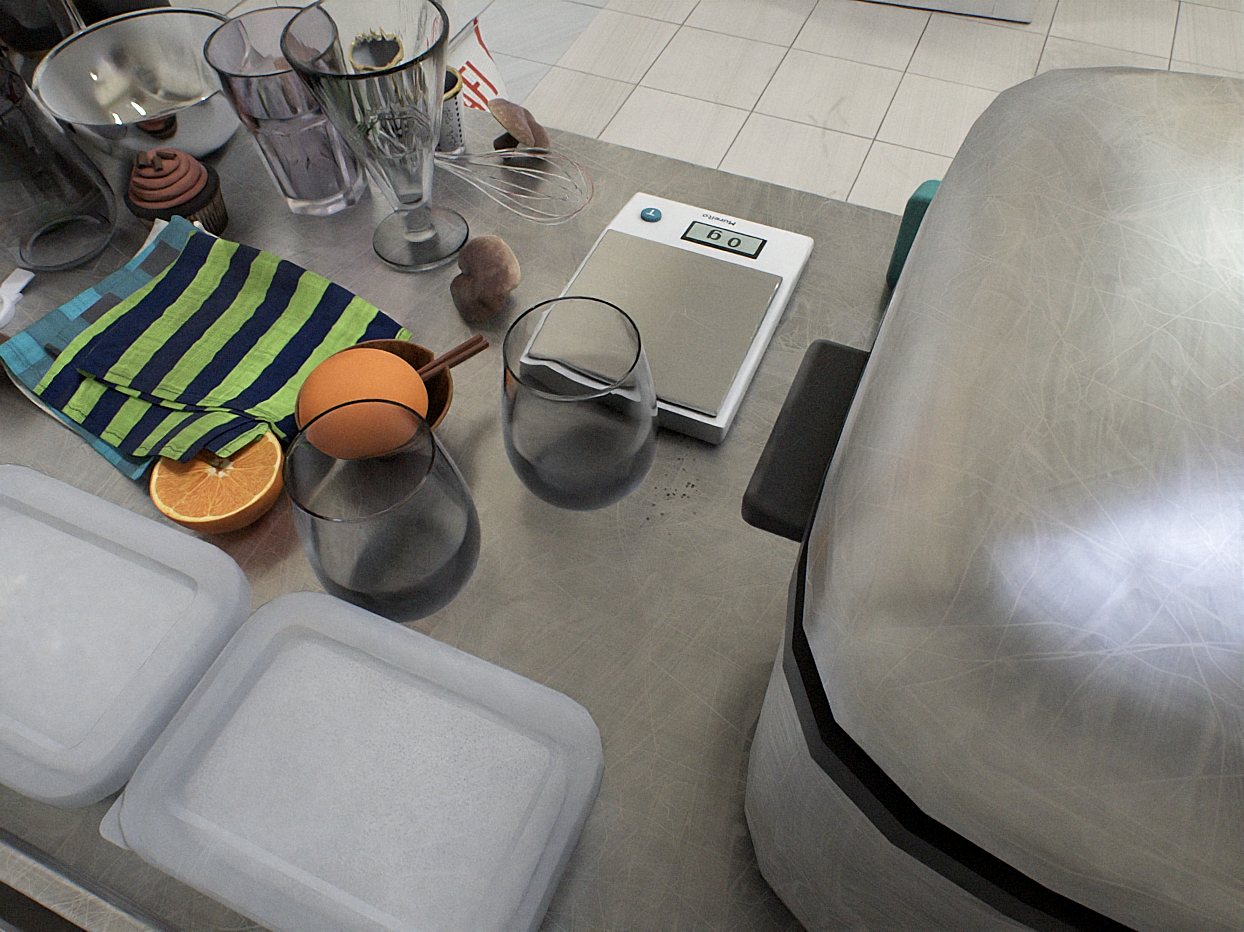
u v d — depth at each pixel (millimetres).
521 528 515
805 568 255
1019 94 315
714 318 571
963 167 295
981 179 285
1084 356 227
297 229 670
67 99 700
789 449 330
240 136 738
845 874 275
